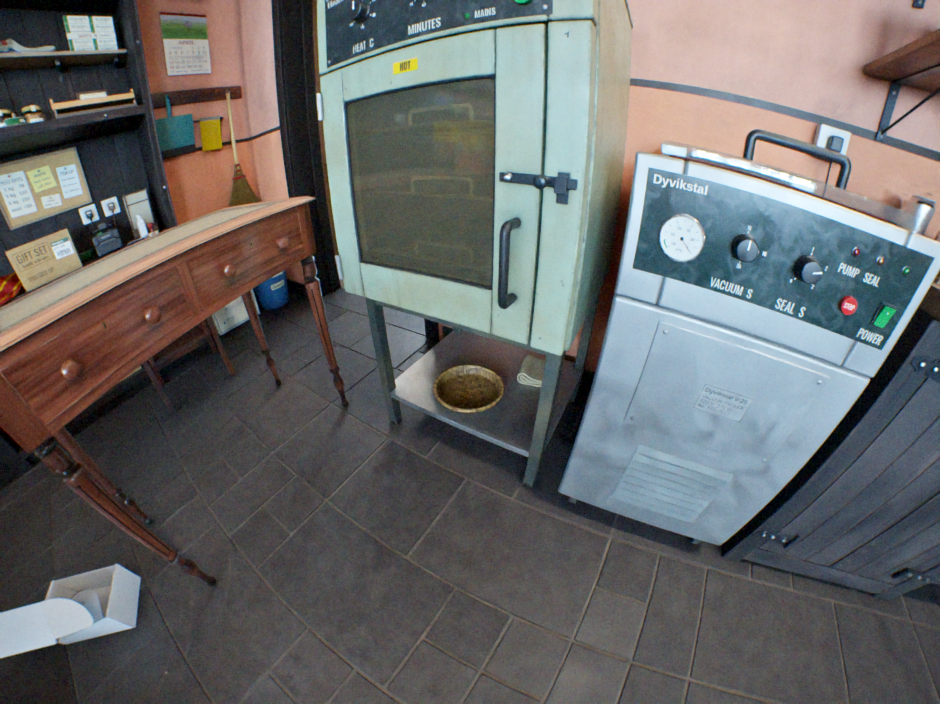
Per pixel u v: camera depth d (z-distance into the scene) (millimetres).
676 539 701
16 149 509
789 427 390
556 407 964
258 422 1079
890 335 243
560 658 493
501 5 311
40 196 676
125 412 1034
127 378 1094
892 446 292
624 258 443
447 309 651
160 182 1000
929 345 217
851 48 309
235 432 1026
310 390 1249
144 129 885
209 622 480
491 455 1000
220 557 632
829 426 345
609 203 638
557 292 512
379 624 562
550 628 555
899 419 275
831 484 390
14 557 400
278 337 1583
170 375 1286
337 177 625
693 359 449
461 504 854
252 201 1704
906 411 264
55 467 255
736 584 550
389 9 375
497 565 700
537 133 400
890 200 402
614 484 670
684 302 422
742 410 432
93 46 587
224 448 957
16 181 572
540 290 527
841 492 378
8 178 542
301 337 1580
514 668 482
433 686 450
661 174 356
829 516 408
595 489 709
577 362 1103
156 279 422
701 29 483
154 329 433
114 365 359
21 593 340
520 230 492
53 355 257
